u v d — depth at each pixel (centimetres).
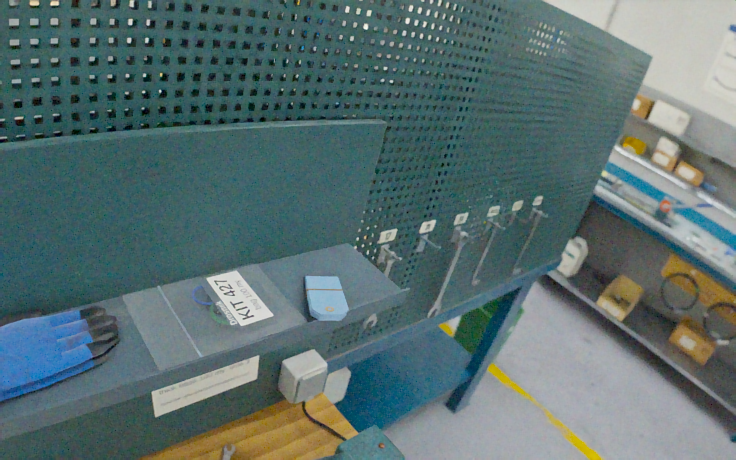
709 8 249.1
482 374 212.7
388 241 97.6
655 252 314.3
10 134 41.2
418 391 191.3
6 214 40.4
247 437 85.1
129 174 47.8
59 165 41.9
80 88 43.9
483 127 101.1
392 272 105.4
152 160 48.8
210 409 80.4
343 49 63.8
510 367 257.5
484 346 198.4
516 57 90.9
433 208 102.1
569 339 293.8
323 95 66.3
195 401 76.3
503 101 100.6
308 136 61.6
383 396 184.7
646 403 254.9
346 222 76.6
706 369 267.6
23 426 37.3
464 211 111.4
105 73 44.9
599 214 343.4
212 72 53.3
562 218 160.7
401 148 84.0
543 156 123.6
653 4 276.2
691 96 273.0
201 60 53.6
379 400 182.4
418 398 188.0
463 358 215.4
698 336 271.6
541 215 137.0
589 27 103.1
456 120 92.8
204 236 59.5
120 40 44.0
